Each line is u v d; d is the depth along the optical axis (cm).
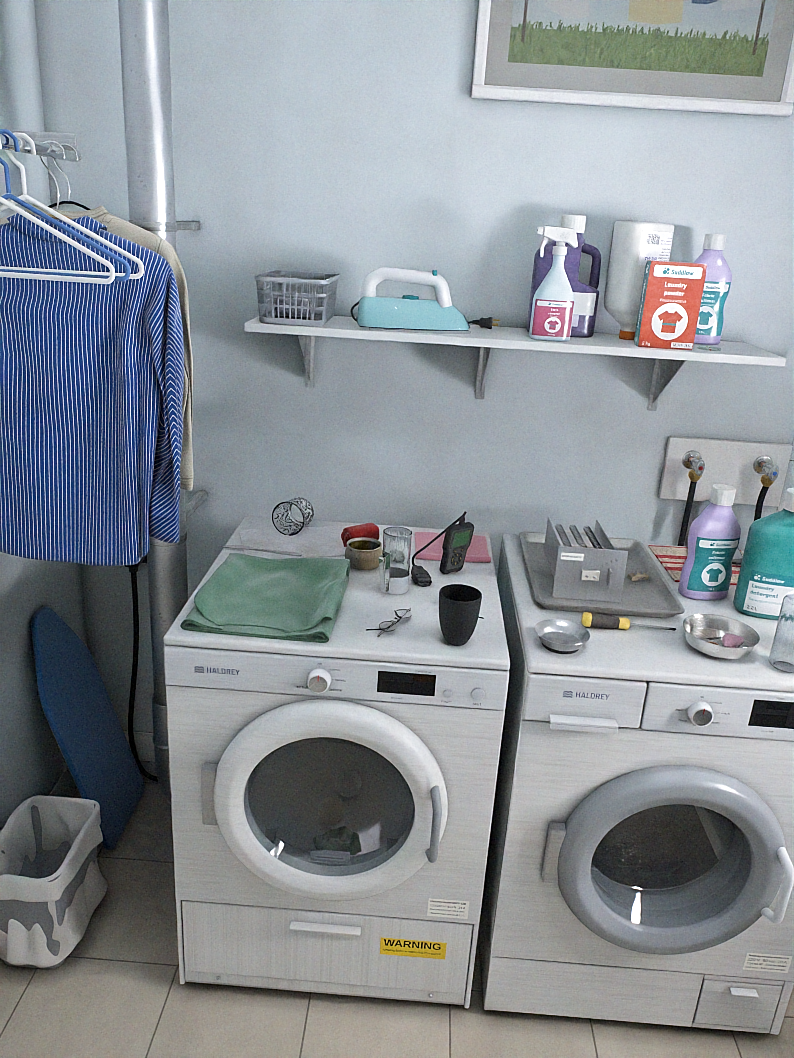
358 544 202.0
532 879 177.9
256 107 207.0
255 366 229.6
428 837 169.4
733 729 162.1
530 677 160.3
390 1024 190.7
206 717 167.6
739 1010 187.8
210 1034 185.8
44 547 186.7
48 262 165.8
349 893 175.4
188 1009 191.3
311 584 183.9
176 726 168.6
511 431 232.6
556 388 227.8
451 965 187.5
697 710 158.5
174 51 203.6
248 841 172.5
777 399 226.0
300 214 215.3
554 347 196.6
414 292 220.7
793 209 209.3
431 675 161.0
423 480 238.8
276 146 209.9
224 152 211.0
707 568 189.3
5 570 207.2
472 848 175.8
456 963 187.3
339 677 162.2
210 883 182.5
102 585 255.4
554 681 160.2
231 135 209.5
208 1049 182.4
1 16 187.3
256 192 213.9
